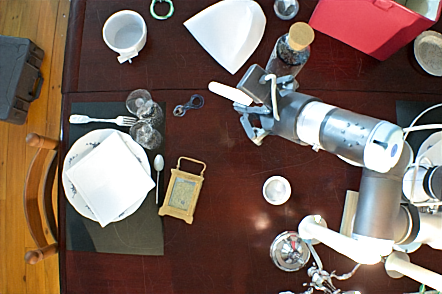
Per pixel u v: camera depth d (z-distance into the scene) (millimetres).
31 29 1775
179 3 986
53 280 1629
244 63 966
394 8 711
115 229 913
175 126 946
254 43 963
